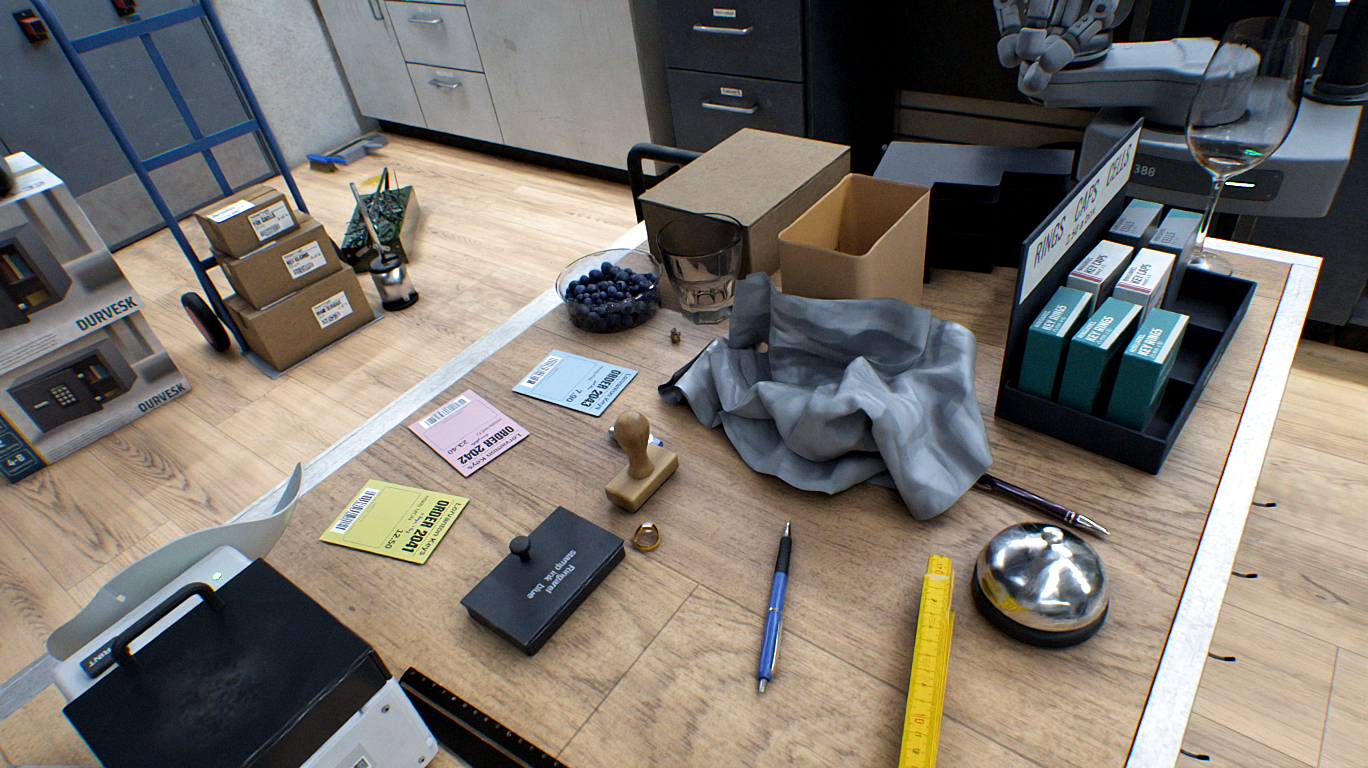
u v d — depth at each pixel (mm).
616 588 586
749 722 495
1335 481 1584
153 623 429
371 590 614
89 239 1996
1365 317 1790
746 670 523
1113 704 476
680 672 528
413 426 757
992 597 512
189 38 3139
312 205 3273
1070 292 638
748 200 857
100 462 2136
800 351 672
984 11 2334
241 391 2307
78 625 493
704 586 578
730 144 976
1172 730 460
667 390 743
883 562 574
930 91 2570
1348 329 1843
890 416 566
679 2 2315
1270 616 1385
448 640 570
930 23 2446
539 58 2826
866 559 578
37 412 2086
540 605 561
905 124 2742
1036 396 636
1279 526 1521
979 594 528
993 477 609
